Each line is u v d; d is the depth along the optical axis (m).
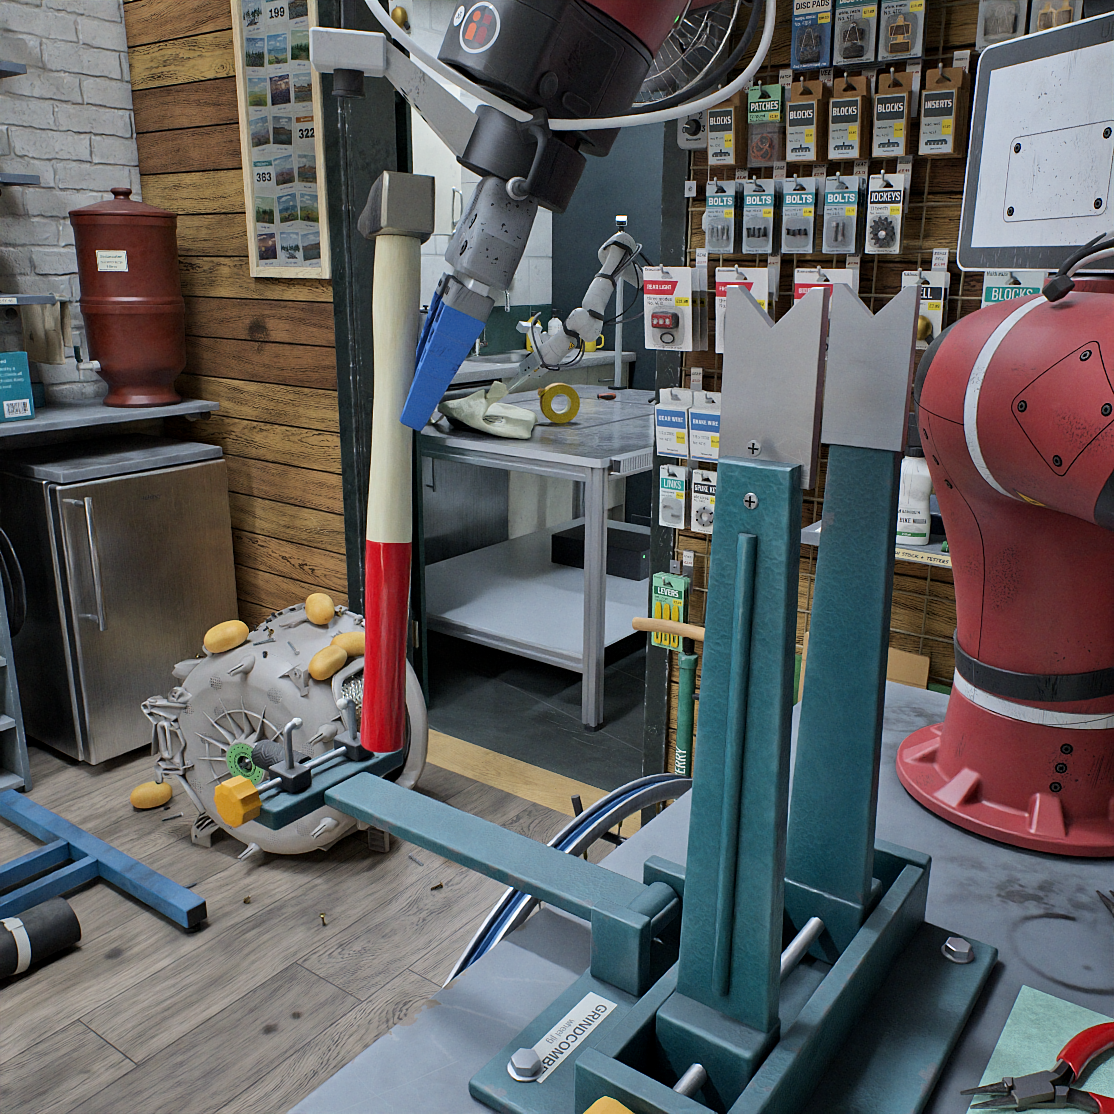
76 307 2.911
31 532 2.624
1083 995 0.595
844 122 1.678
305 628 2.337
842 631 0.550
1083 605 0.725
